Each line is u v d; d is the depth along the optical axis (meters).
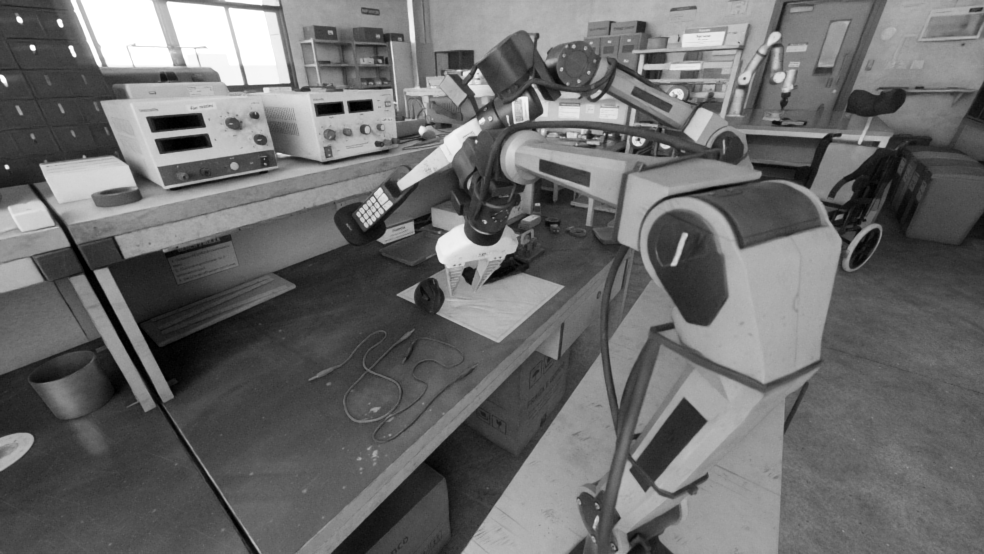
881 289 2.479
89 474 0.561
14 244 0.494
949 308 2.269
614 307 1.428
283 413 0.655
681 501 0.350
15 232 0.503
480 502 1.309
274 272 1.135
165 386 0.677
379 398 0.680
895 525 1.211
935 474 1.358
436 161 0.595
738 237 0.191
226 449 0.593
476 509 1.288
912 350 1.946
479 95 1.275
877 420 1.570
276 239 1.119
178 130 0.643
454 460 1.454
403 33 7.871
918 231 3.150
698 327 0.213
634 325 0.833
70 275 0.540
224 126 0.692
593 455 0.554
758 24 5.078
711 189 0.259
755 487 0.506
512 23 7.175
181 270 0.953
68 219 0.547
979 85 4.158
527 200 1.524
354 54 6.728
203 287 1.003
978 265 2.737
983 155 4.311
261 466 0.566
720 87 5.558
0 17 0.694
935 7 4.154
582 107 3.587
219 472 0.559
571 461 0.546
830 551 1.151
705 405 0.237
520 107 0.530
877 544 1.165
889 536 1.184
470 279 1.007
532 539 0.456
